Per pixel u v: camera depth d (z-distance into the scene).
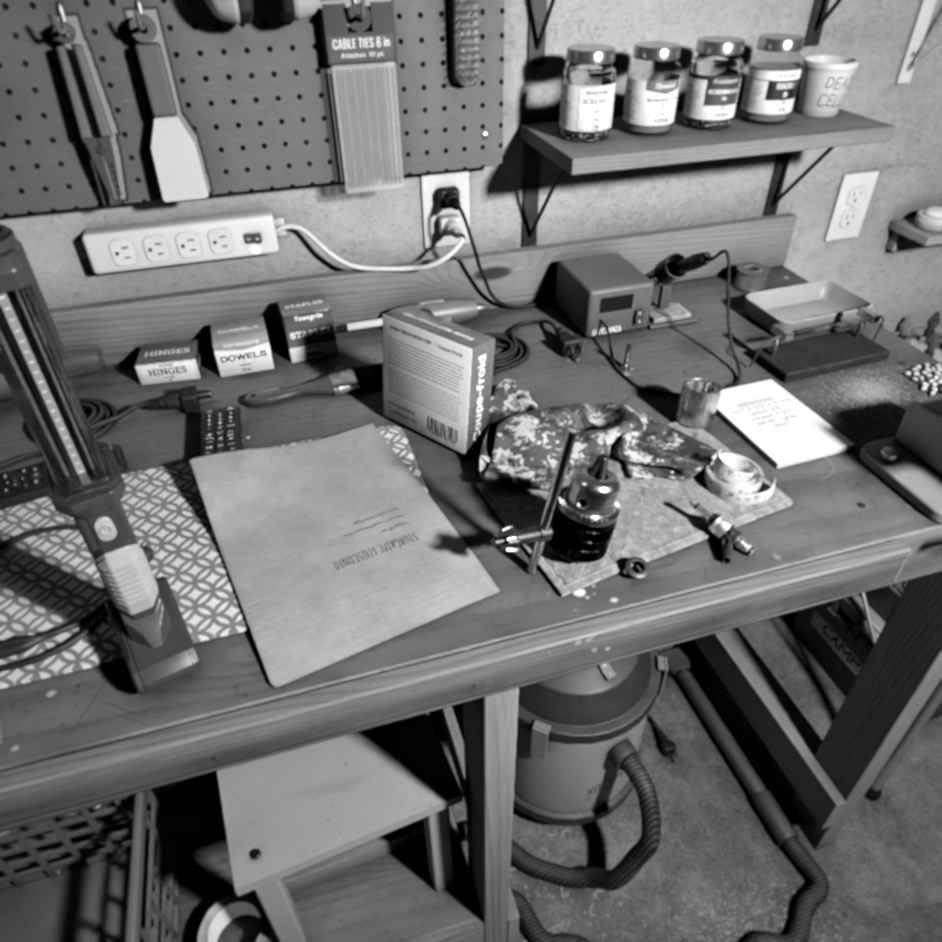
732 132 0.941
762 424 0.840
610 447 0.788
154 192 0.867
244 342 0.931
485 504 0.745
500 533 0.627
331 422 0.865
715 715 1.535
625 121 0.935
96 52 0.770
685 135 0.932
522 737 1.228
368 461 0.793
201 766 0.561
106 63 0.778
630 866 1.210
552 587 0.654
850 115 1.007
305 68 0.836
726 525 0.684
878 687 1.104
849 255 1.306
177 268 0.972
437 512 0.725
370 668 0.587
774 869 1.326
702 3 0.968
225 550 0.685
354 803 0.920
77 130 0.806
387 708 0.588
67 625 0.610
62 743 0.538
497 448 0.777
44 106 0.784
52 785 0.523
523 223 1.077
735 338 1.019
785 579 0.660
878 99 1.133
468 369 0.746
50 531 0.711
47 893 1.111
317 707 0.561
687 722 1.564
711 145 0.895
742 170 1.137
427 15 0.840
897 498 0.745
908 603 1.014
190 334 0.983
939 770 1.472
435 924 1.076
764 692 1.404
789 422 0.843
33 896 1.108
